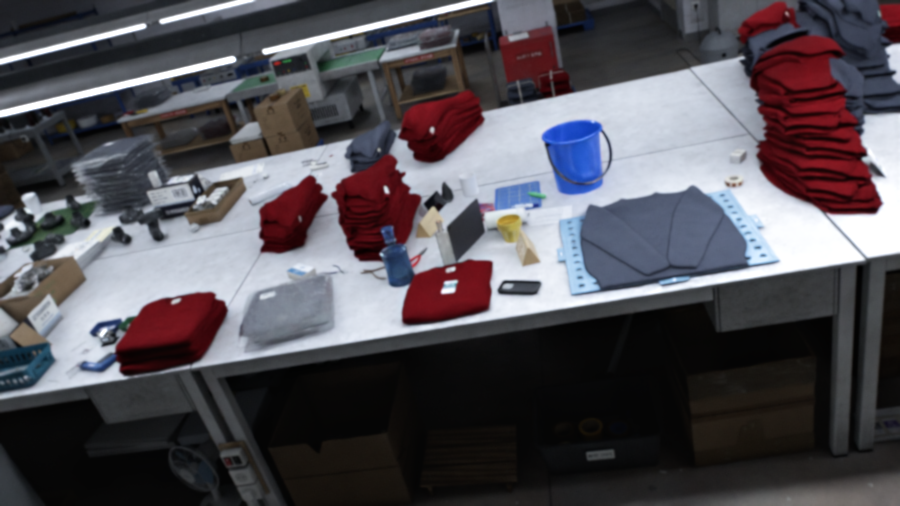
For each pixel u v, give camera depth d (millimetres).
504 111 4475
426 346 3984
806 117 2693
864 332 2436
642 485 2795
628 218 2811
